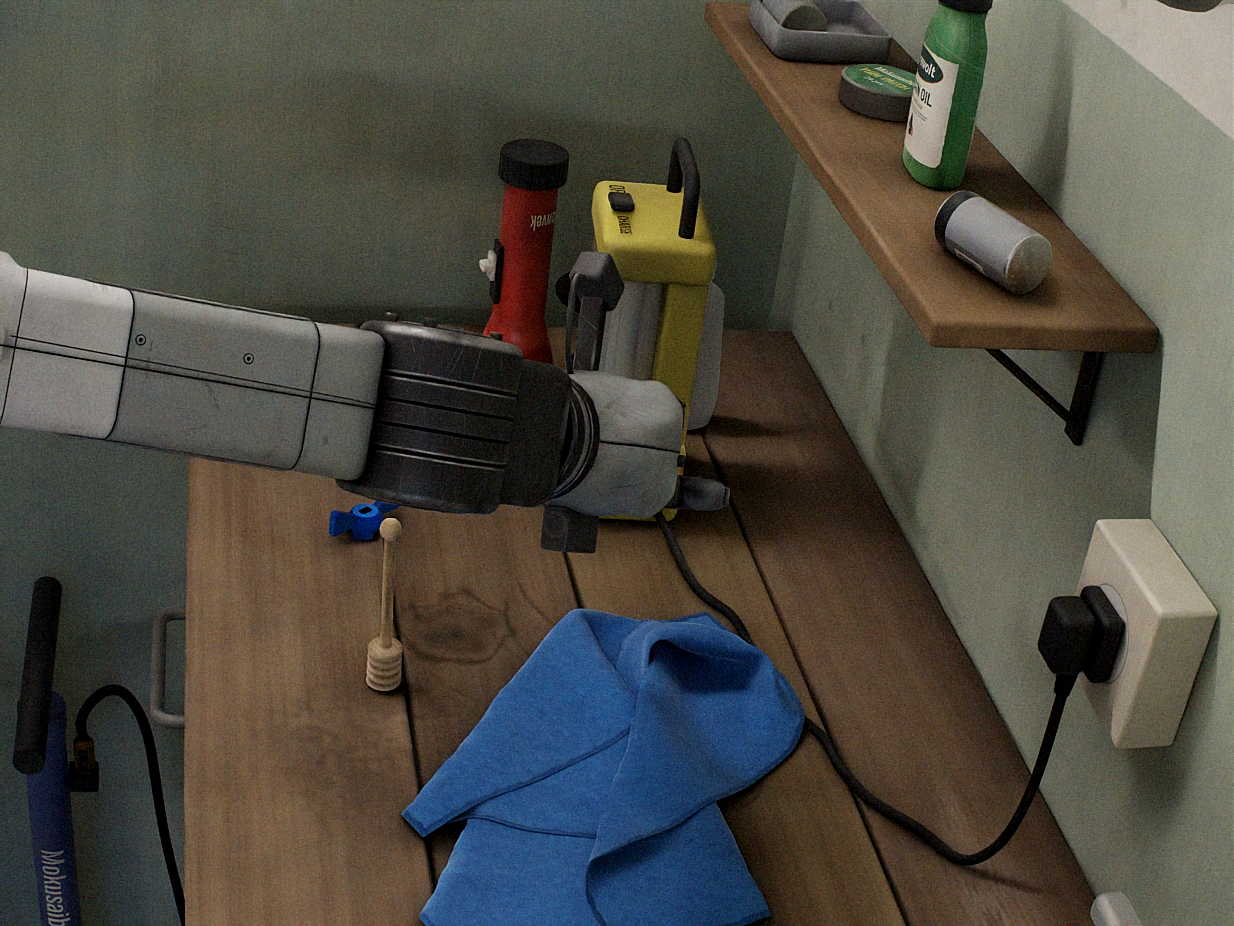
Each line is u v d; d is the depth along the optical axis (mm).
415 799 970
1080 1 1010
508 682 1085
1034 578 1074
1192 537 892
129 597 1629
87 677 1665
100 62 1378
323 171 1459
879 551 1253
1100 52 988
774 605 1190
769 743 1057
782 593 1196
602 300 897
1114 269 976
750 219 1547
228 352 721
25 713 1404
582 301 901
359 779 996
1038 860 995
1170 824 903
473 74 1440
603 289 892
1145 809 930
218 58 1395
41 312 690
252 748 1006
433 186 1482
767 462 1338
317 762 1003
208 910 895
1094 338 915
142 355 708
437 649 1104
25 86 1376
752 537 1250
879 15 1331
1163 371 923
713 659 1116
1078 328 911
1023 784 1052
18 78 1372
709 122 1496
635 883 945
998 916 954
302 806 971
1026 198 1053
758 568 1226
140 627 1647
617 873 949
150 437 713
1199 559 885
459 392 755
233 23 1383
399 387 754
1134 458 954
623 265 1151
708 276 1160
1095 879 983
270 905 904
